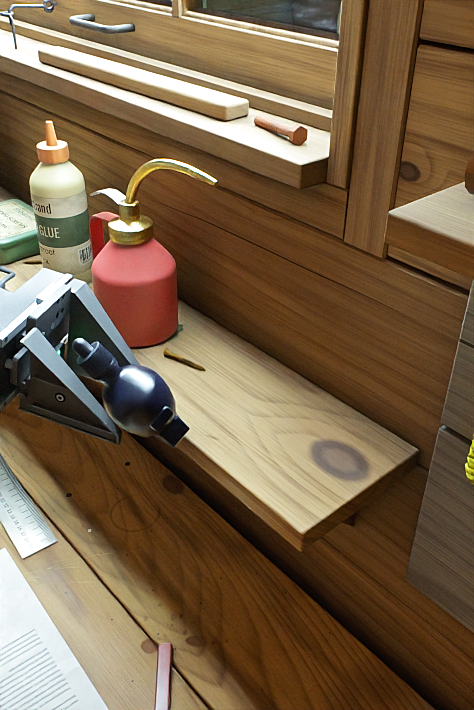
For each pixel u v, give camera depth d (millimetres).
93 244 679
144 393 486
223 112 564
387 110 450
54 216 694
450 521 515
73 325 535
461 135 419
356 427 560
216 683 631
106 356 493
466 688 607
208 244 660
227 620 685
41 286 516
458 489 497
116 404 491
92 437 909
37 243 804
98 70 671
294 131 514
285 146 518
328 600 729
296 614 692
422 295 485
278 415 572
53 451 885
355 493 500
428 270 474
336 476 514
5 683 628
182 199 666
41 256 734
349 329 554
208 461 534
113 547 759
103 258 623
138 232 606
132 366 509
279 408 579
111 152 734
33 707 610
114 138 717
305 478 512
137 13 714
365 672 642
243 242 618
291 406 582
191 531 779
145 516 797
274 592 713
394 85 440
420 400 523
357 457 531
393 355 528
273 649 660
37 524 779
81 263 732
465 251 291
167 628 677
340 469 520
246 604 701
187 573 732
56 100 781
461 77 405
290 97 595
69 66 706
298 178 494
